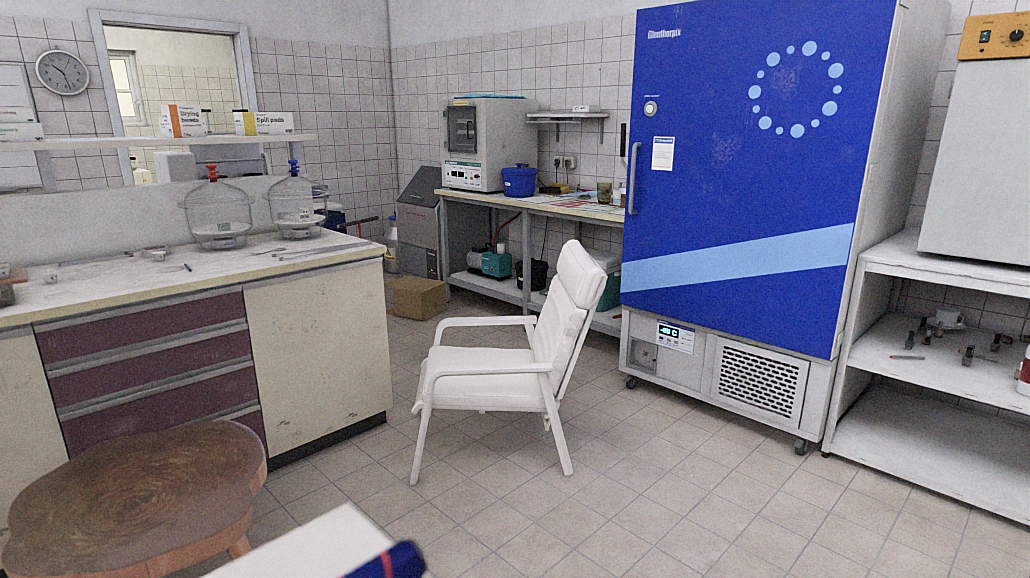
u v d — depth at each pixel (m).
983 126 1.910
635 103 2.625
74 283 1.892
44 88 3.704
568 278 2.264
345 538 0.751
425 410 2.182
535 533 2.023
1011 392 2.015
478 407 2.250
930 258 2.124
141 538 1.377
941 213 2.043
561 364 2.216
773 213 2.290
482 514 2.119
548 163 4.283
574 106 3.753
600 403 2.928
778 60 2.153
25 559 1.312
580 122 3.989
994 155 1.906
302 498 2.211
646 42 2.520
